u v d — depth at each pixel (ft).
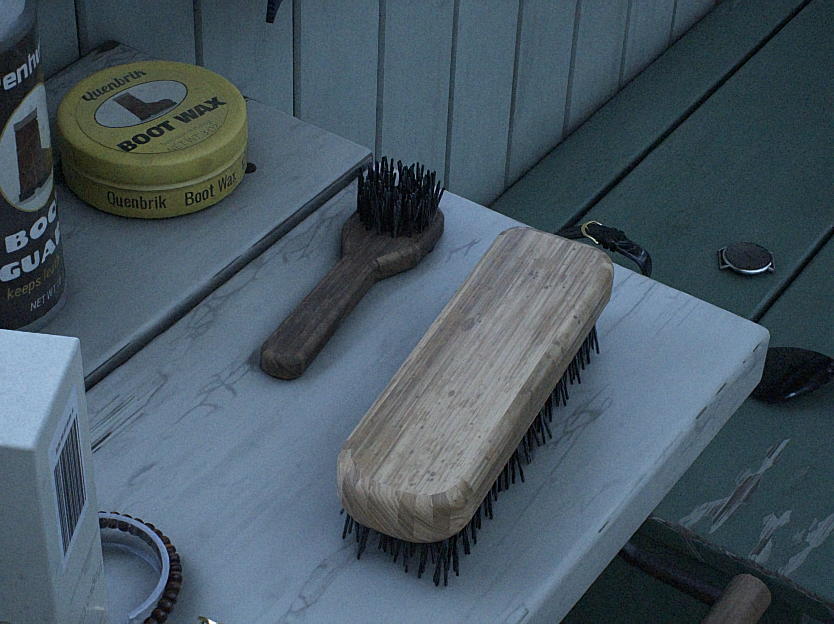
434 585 2.219
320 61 3.749
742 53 5.281
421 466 2.158
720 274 4.499
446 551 2.189
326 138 2.924
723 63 5.235
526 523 2.303
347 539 2.272
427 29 4.072
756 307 4.409
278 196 2.802
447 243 2.732
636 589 4.080
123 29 3.165
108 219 2.743
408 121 4.167
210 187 2.746
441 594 2.209
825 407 4.148
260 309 2.601
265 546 2.258
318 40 3.711
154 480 2.338
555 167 4.819
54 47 3.030
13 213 2.403
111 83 2.834
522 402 2.255
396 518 2.134
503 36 4.403
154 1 3.207
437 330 2.346
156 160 2.681
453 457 2.172
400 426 2.209
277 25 3.565
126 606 2.178
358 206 2.705
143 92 2.818
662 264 4.522
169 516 2.291
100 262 2.665
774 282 4.483
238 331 2.563
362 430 2.201
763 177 4.817
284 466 2.365
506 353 2.317
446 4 4.101
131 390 2.464
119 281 2.634
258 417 2.432
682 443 2.447
